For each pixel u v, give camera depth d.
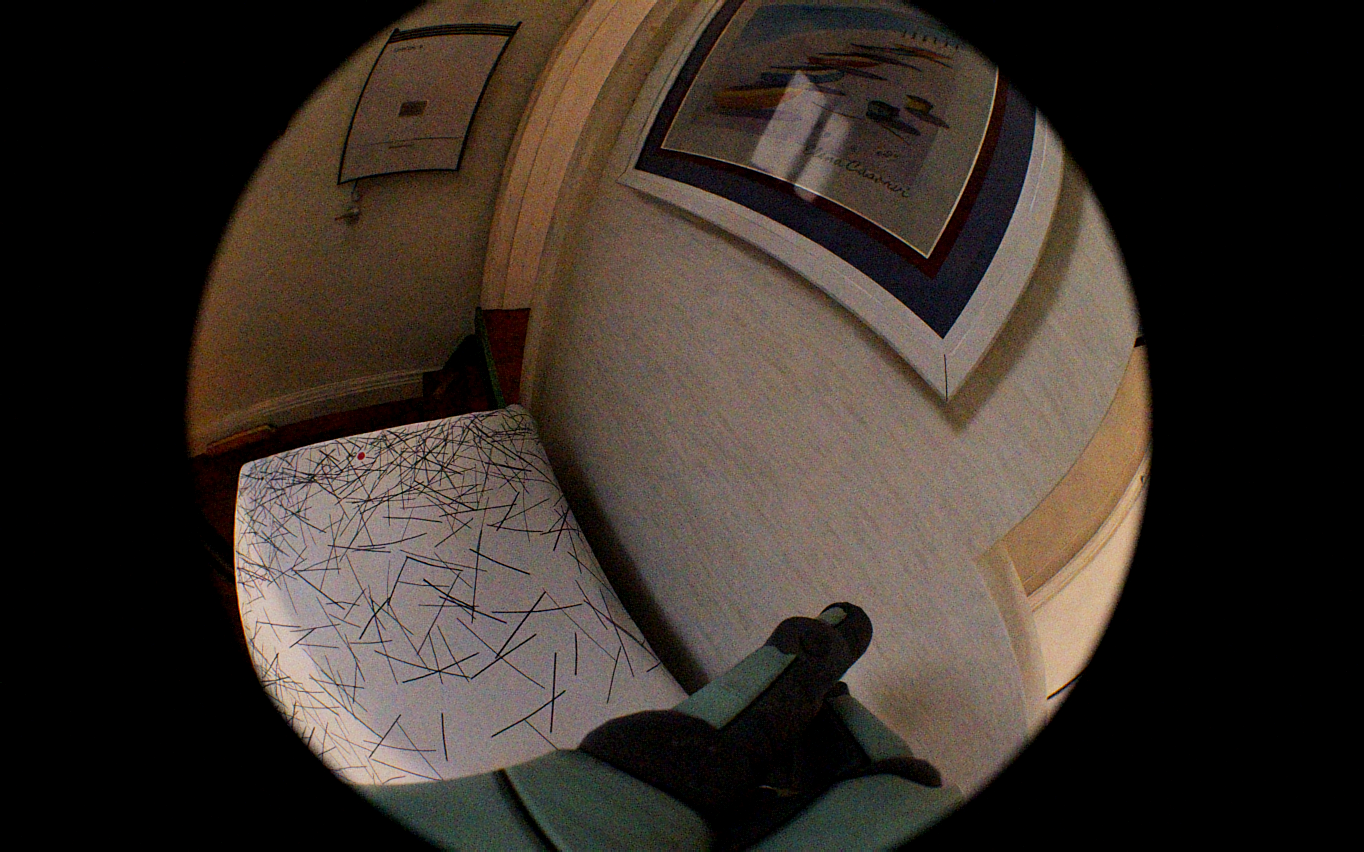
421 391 1.156
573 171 0.295
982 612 0.084
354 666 0.101
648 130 0.205
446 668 0.165
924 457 0.123
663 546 0.322
